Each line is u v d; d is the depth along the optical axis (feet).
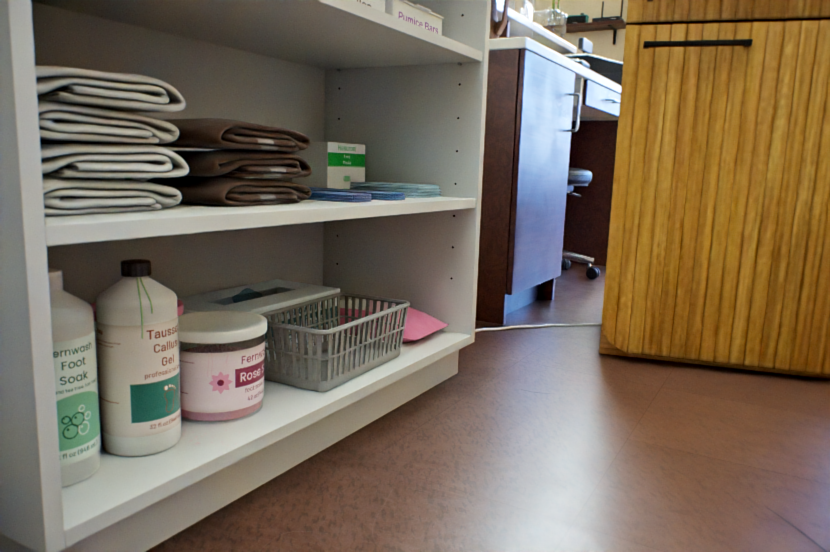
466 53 3.901
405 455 3.199
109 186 2.240
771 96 4.344
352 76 4.588
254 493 2.784
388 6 3.610
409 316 4.235
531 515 2.684
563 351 5.134
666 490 2.935
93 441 2.275
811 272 4.431
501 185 5.781
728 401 4.123
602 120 9.624
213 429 2.721
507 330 5.739
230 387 2.763
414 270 4.545
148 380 2.409
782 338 4.546
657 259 4.709
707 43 4.307
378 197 3.653
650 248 4.720
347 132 4.671
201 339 2.684
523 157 5.754
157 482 2.263
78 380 2.186
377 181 4.600
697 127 4.502
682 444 3.442
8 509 1.987
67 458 2.189
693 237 4.618
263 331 2.863
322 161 4.216
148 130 2.353
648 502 2.823
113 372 2.383
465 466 3.103
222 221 2.378
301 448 3.077
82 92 2.081
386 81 4.459
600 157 9.708
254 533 2.486
